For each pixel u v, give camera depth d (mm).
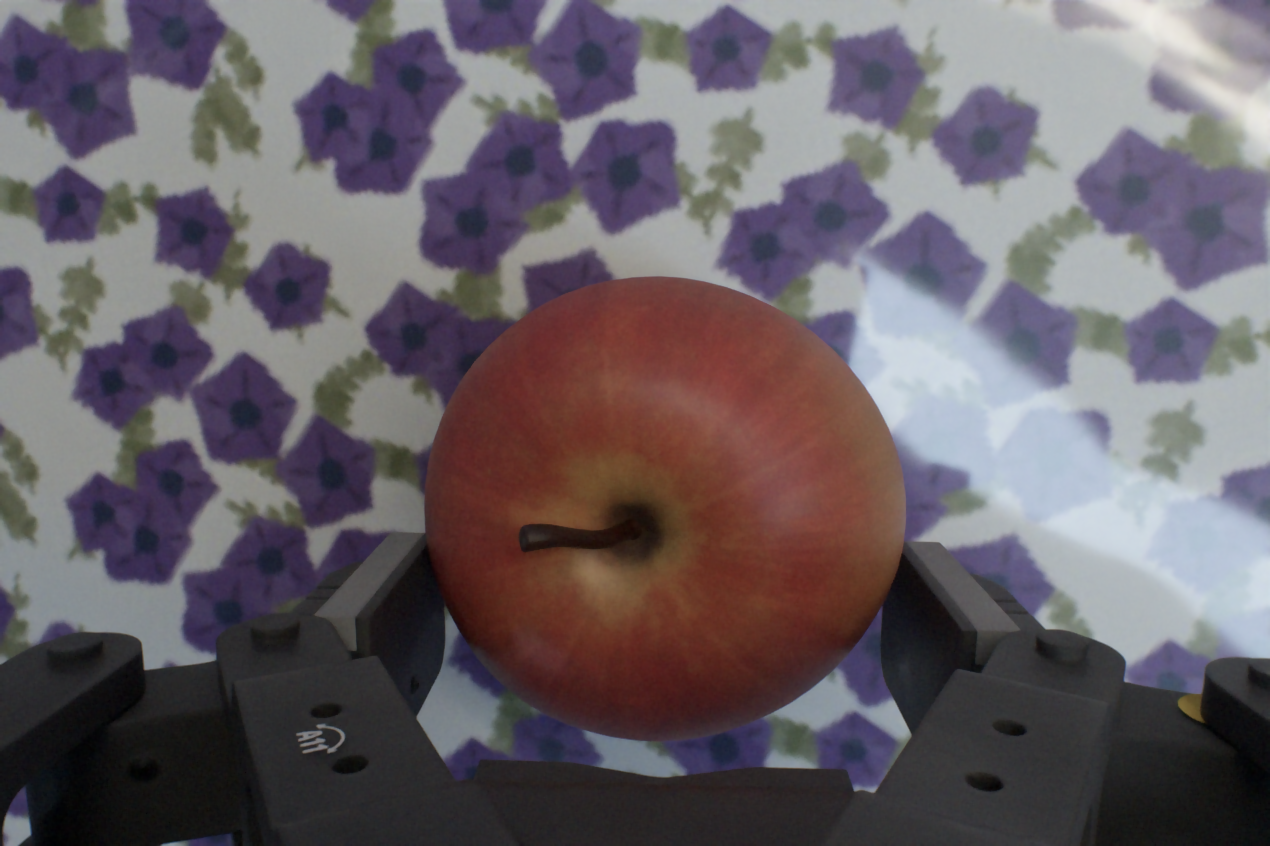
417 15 174
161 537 191
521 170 175
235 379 186
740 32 167
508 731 186
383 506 185
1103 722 76
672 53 169
